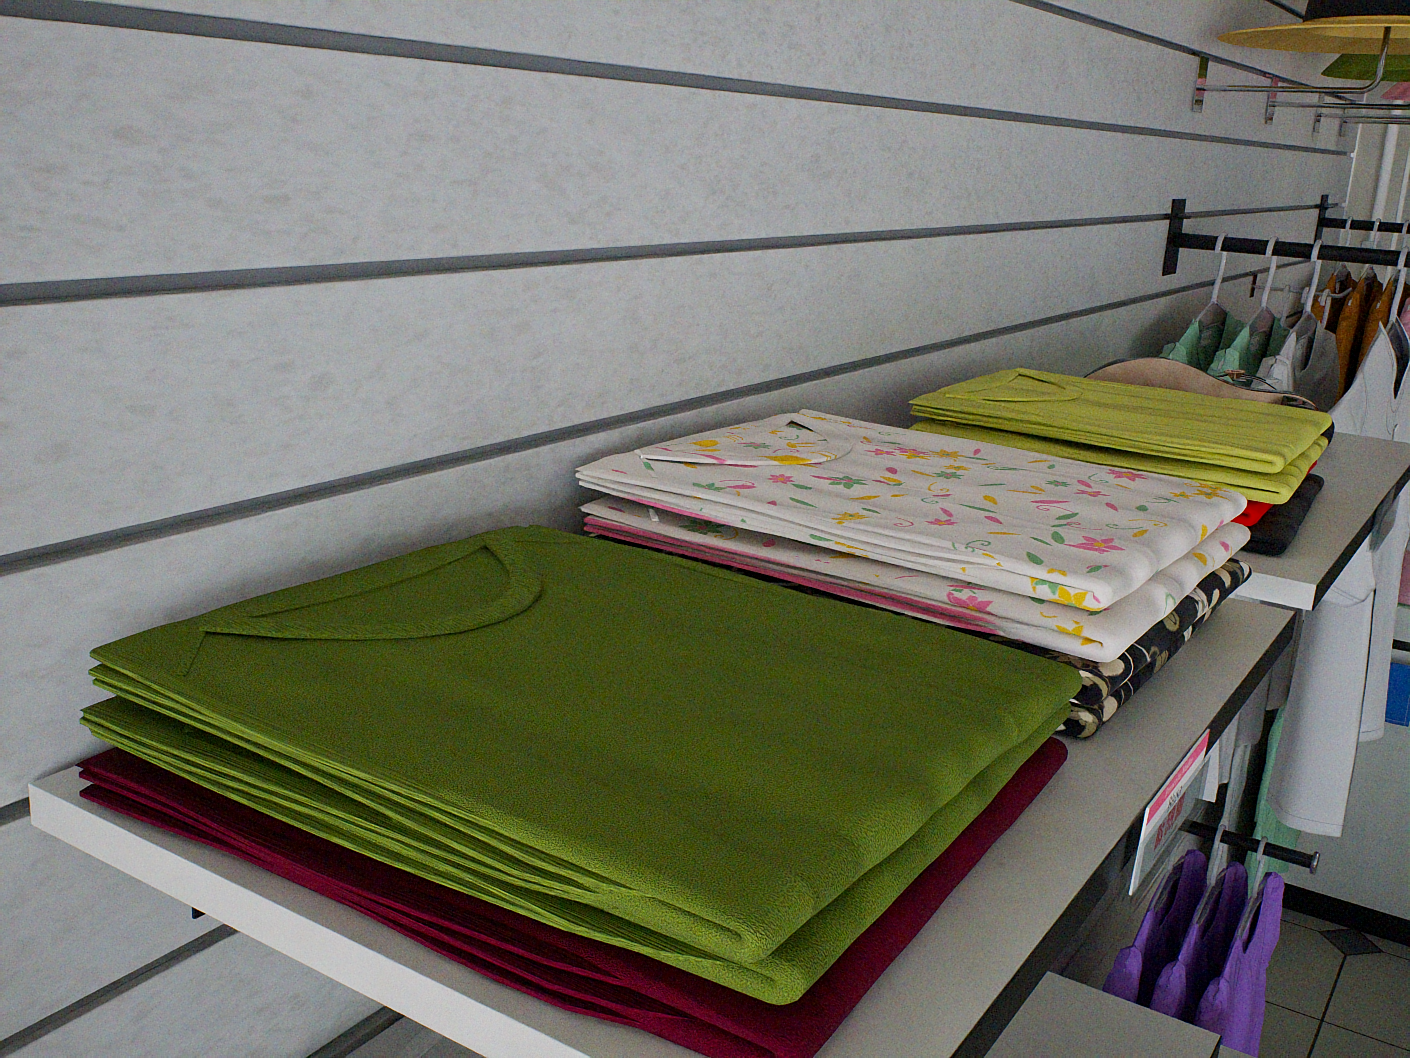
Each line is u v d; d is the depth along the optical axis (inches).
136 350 21.83
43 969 22.55
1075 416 42.38
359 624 22.38
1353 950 134.64
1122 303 68.16
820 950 16.05
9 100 19.39
